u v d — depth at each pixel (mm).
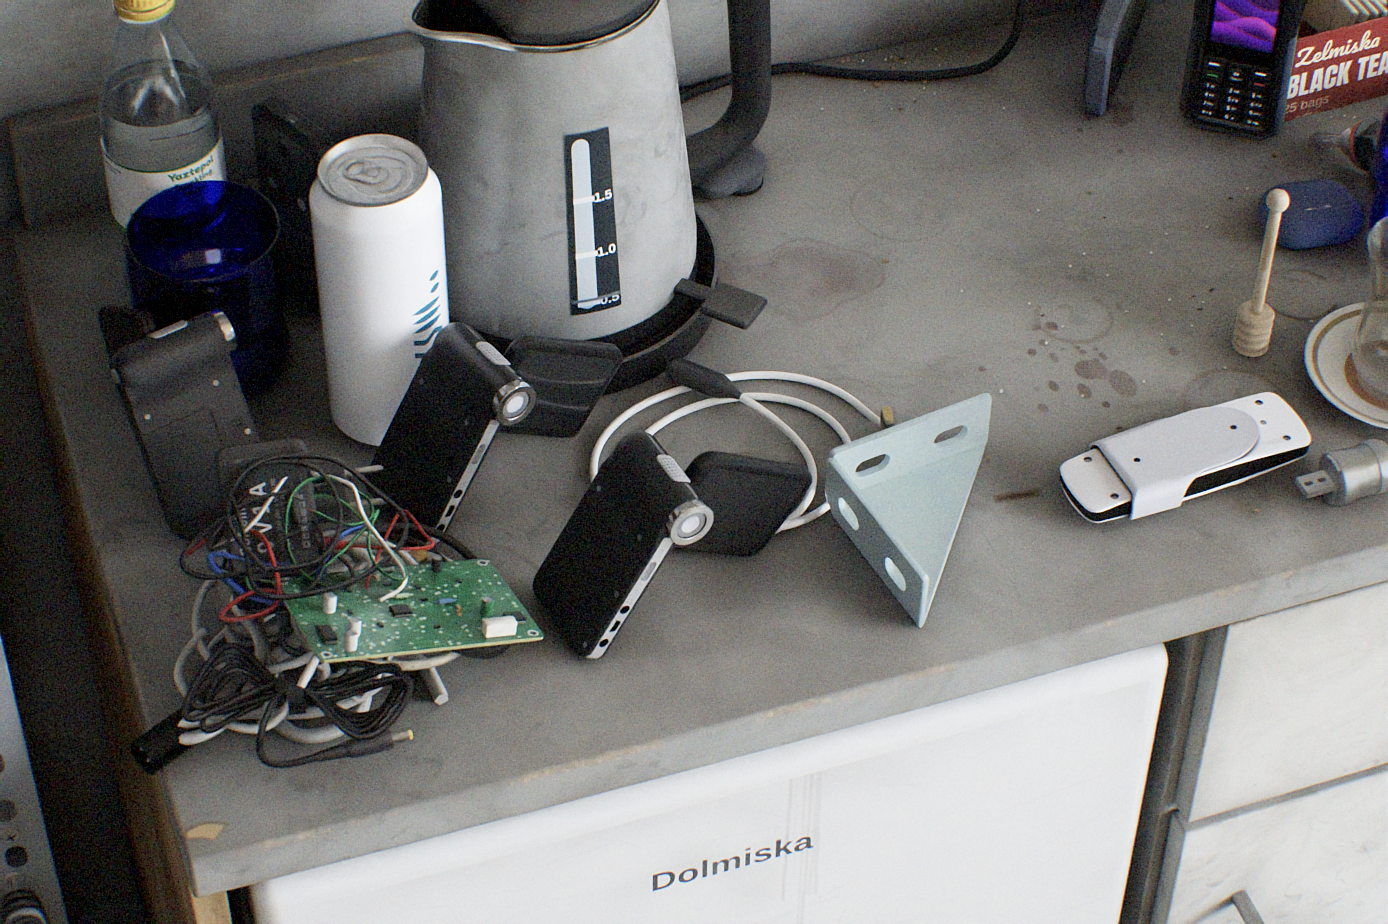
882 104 1772
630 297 1564
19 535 1866
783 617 1474
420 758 1406
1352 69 1760
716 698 1435
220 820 1377
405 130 1730
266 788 1391
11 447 1815
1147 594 1488
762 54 1601
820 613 1476
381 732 1377
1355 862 1722
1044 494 1538
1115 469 1522
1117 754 1582
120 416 1571
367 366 1508
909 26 1808
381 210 1444
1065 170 1730
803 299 1645
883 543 1469
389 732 1380
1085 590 1489
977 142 1747
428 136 1527
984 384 1597
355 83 1694
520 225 1522
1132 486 1512
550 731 1419
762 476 1458
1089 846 1634
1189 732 1596
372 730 1377
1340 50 1744
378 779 1396
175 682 1437
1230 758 1599
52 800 2044
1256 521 1525
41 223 1683
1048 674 1528
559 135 1488
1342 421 1580
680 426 1571
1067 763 1571
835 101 1774
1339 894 1741
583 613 1444
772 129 1753
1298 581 1505
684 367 1578
